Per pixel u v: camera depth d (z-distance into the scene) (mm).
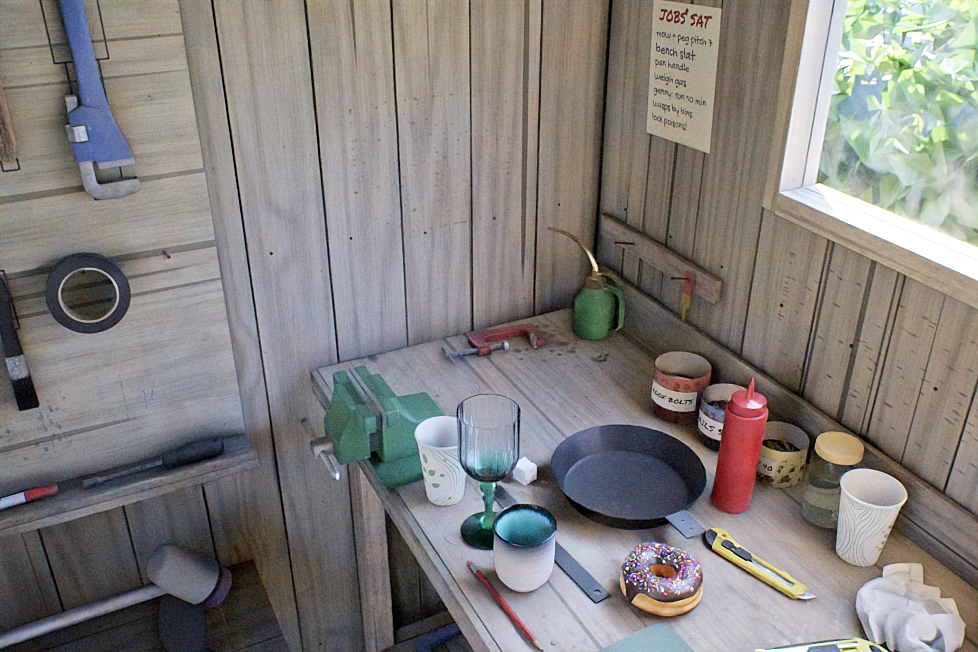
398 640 1941
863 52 1793
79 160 1262
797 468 1315
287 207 1493
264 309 1554
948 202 1605
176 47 1291
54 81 1239
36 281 1342
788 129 1278
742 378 1474
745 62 1334
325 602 1913
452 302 1725
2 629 1590
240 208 1470
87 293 1384
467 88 1547
